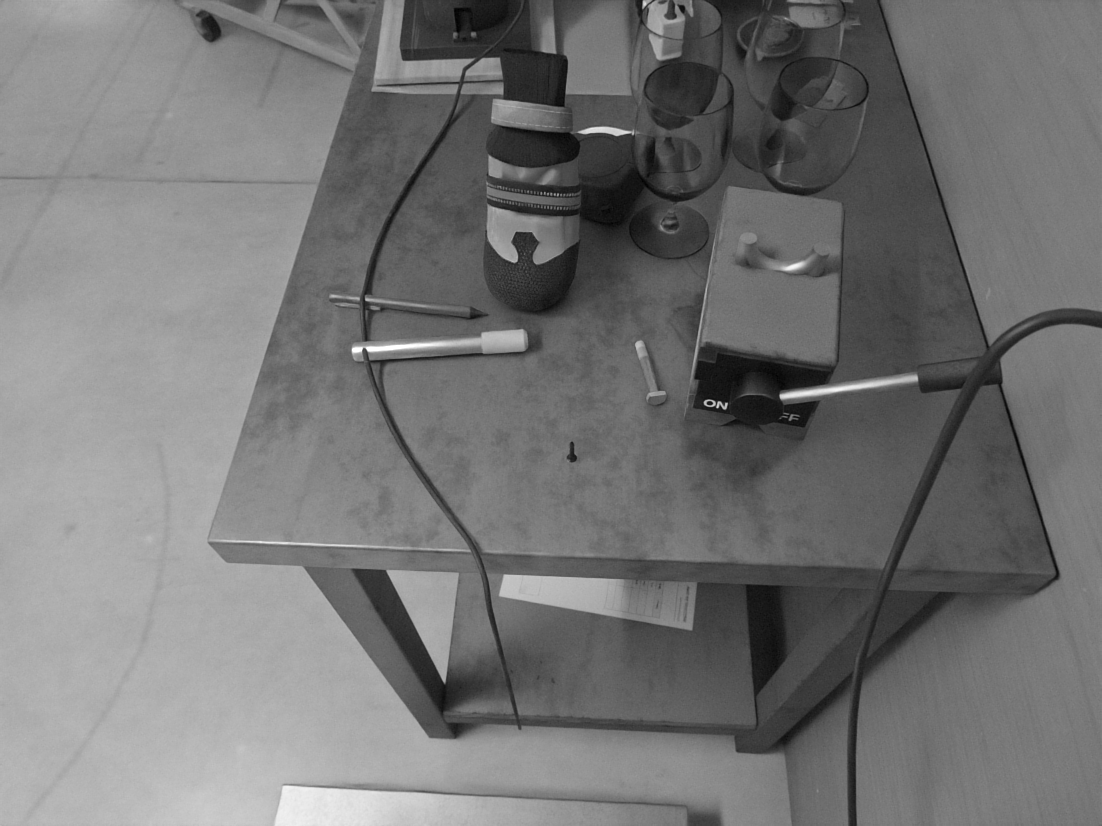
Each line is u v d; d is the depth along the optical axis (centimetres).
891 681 84.4
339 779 126.3
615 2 93.8
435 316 67.7
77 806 124.5
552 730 129.9
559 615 120.0
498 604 121.0
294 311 68.3
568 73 86.3
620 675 115.0
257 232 193.9
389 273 70.5
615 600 121.1
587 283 69.6
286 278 185.4
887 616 71.1
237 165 207.6
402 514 57.6
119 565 146.7
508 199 62.7
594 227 73.3
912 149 78.8
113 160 209.5
